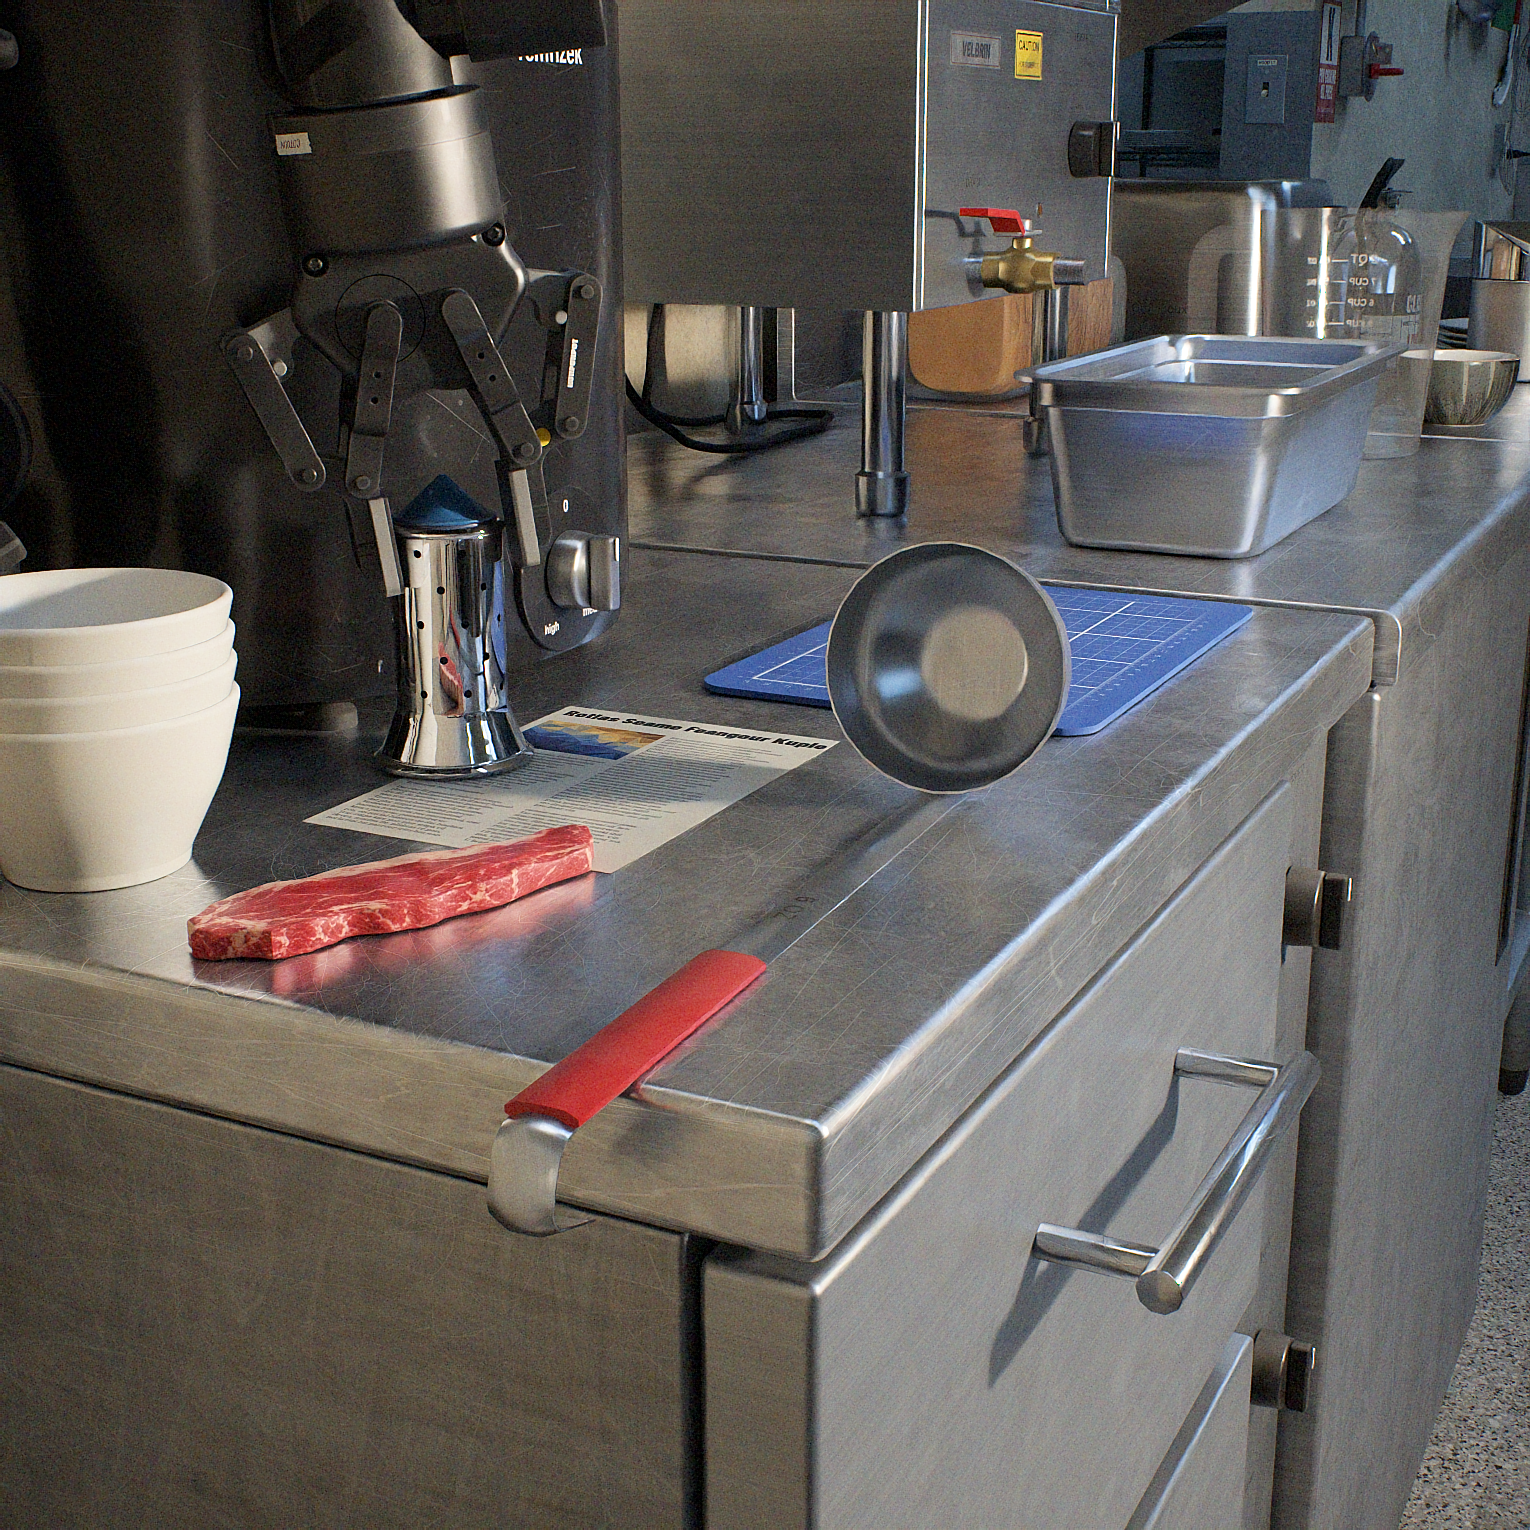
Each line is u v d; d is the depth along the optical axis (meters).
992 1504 0.692
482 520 0.788
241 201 0.794
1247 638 1.026
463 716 0.800
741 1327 0.550
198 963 0.621
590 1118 0.523
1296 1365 1.117
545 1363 0.578
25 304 0.810
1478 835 1.515
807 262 1.320
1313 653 0.996
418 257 0.742
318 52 0.700
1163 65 8.400
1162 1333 0.871
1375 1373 1.388
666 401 1.853
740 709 0.899
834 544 1.268
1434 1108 1.485
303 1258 0.610
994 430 1.771
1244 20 3.760
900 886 0.684
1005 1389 0.689
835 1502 0.566
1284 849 0.966
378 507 0.765
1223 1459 1.012
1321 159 3.887
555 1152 0.511
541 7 0.700
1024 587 0.775
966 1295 0.642
